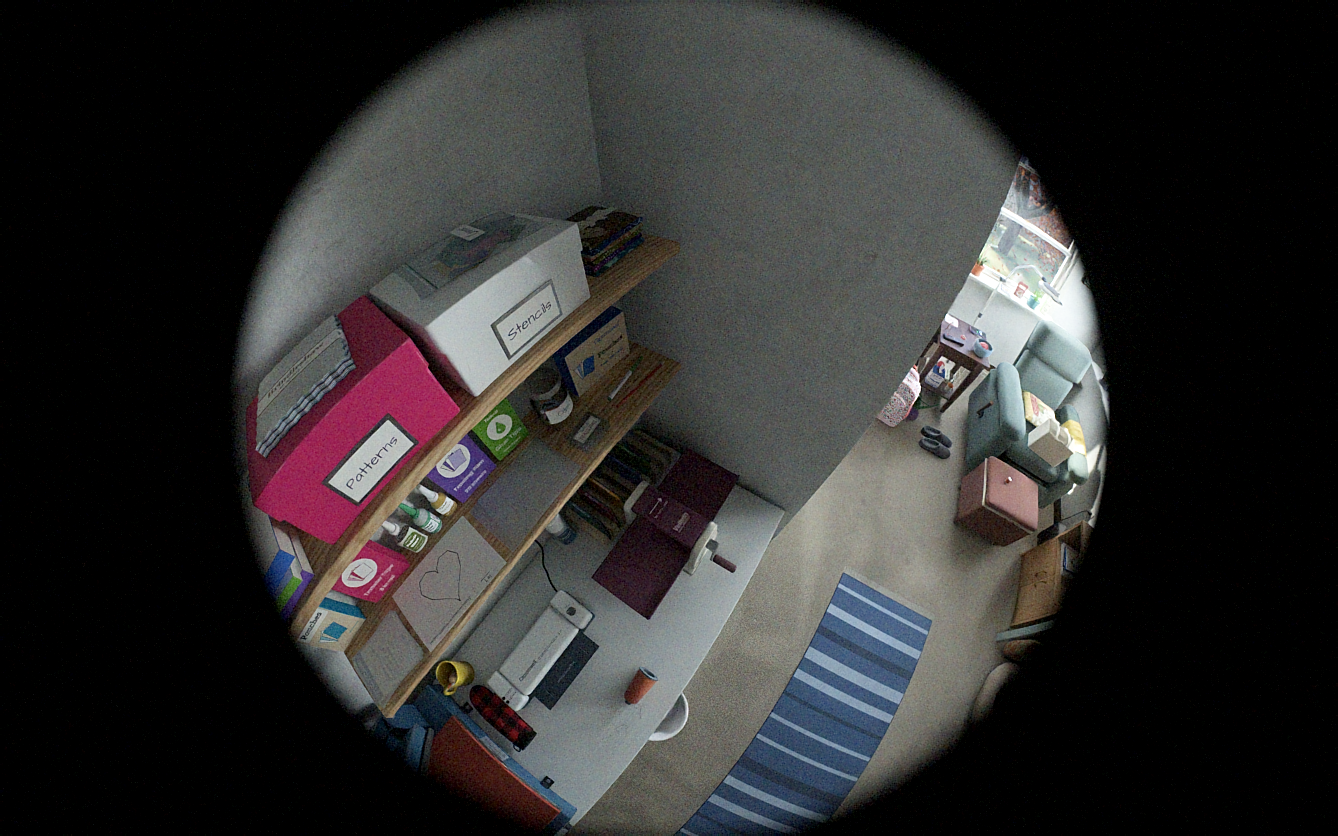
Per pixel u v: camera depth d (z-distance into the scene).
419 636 0.435
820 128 0.329
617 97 0.428
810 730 1.207
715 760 1.163
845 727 1.188
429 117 0.278
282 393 0.203
